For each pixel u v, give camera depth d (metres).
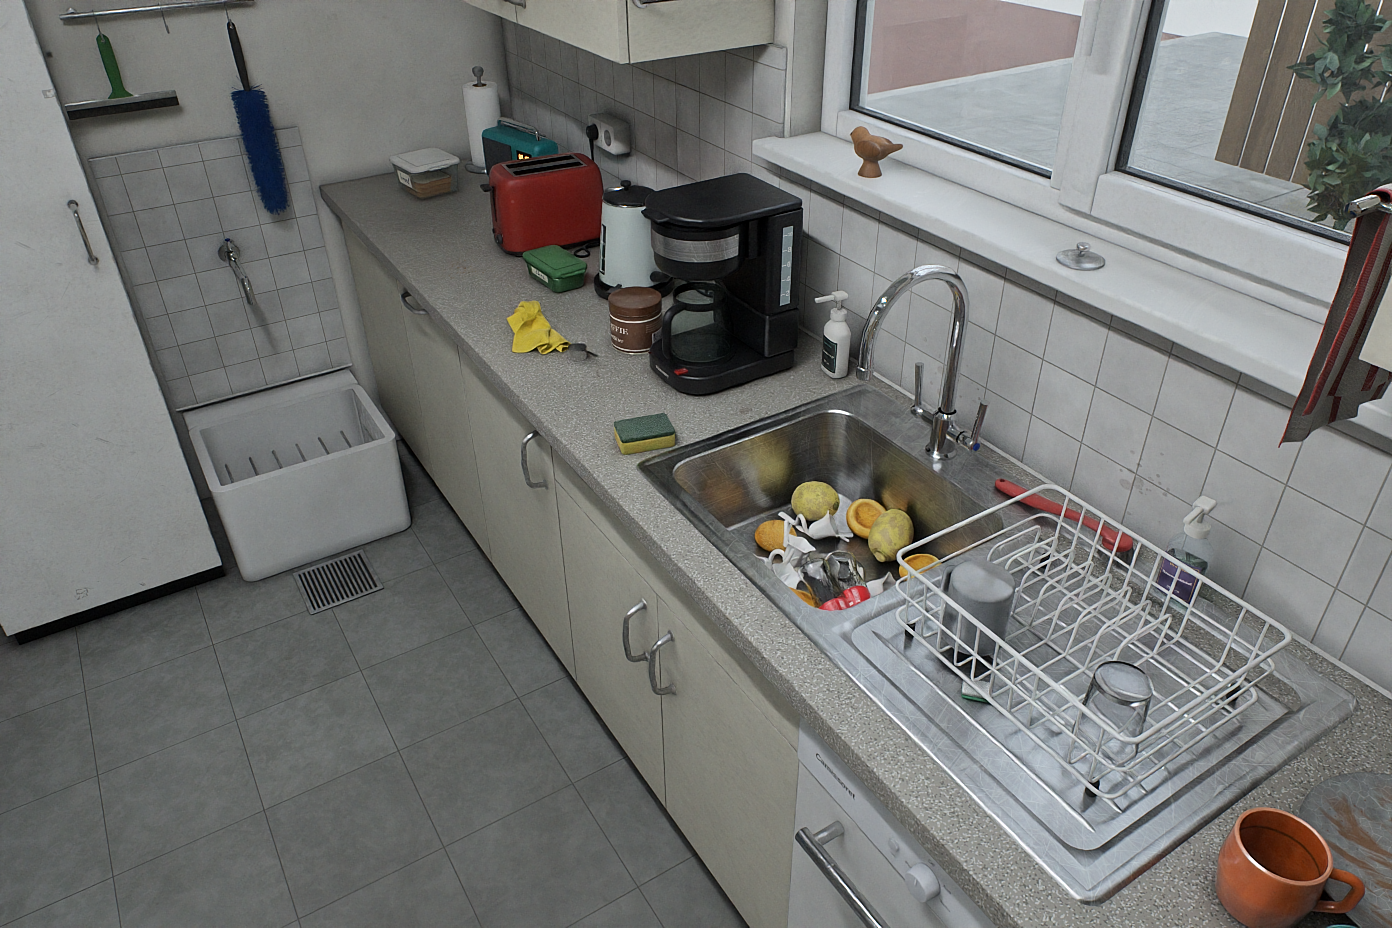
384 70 2.816
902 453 1.696
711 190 1.790
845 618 1.349
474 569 2.836
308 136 2.789
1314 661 1.279
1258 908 0.952
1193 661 1.285
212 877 2.032
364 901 1.987
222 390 2.984
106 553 2.542
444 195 2.785
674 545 1.486
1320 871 0.961
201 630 2.635
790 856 1.523
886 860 1.244
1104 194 1.444
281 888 2.011
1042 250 1.466
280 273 2.915
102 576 2.565
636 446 1.684
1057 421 1.558
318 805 2.177
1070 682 1.258
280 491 2.702
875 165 1.741
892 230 1.750
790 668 1.276
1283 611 1.320
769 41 1.878
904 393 1.854
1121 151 1.441
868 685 1.246
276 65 2.662
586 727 2.354
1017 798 1.113
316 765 2.266
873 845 1.262
